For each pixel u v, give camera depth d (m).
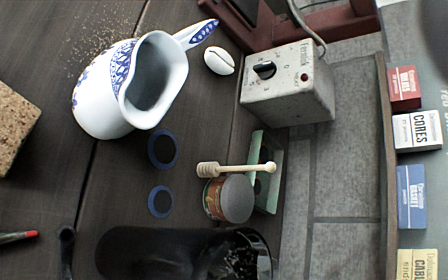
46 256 0.204
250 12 0.483
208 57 0.394
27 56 0.212
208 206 0.368
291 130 0.655
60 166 0.229
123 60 0.214
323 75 0.457
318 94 0.421
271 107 0.471
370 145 0.532
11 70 0.200
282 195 0.566
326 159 0.578
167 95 0.248
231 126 0.456
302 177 0.594
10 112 0.175
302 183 0.588
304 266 0.516
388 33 0.593
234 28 0.462
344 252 0.483
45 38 0.227
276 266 0.374
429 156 0.439
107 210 0.262
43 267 0.200
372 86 0.574
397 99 0.455
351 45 0.642
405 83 0.458
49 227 0.212
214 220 0.390
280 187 0.562
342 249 0.487
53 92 0.231
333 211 0.526
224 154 0.428
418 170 0.394
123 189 0.281
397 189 0.407
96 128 0.224
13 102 0.178
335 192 0.539
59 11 0.239
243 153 0.470
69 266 0.215
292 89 0.420
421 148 0.420
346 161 0.550
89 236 0.241
